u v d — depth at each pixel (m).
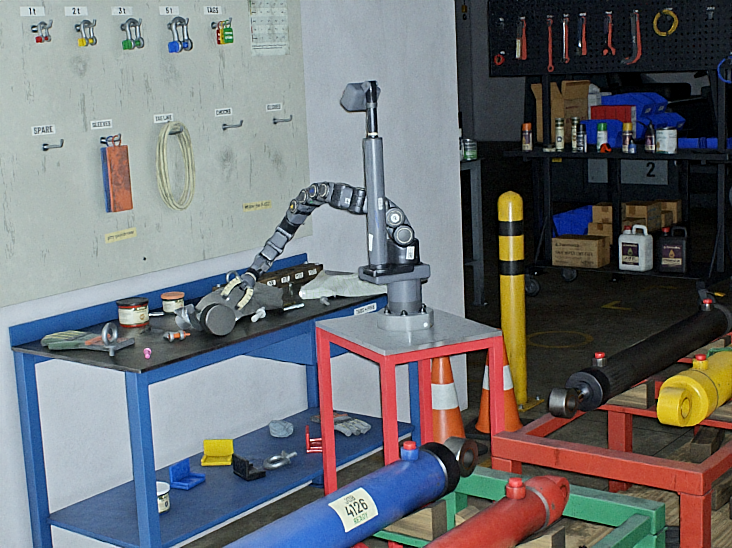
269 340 3.663
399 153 5.036
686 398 3.164
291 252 4.532
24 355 3.531
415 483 2.658
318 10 4.555
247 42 4.195
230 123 4.156
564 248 7.885
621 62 7.548
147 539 3.320
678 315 7.262
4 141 3.431
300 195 3.614
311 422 4.451
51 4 3.526
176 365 3.359
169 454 4.102
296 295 4.094
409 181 5.109
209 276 4.193
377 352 3.310
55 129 3.569
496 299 7.965
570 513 2.874
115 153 3.669
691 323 3.935
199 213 4.069
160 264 3.944
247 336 3.538
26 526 3.646
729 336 3.958
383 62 4.903
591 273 8.693
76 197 3.650
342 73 4.697
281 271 4.306
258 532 2.342
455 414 4.951
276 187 4.370
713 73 10.471
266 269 3.602
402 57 5.004
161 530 3.498
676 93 11.168
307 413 4.565
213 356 3.474
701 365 3.285
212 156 4.099
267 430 4.382
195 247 4.066
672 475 3.004
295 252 4.550
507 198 5.420
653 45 7.471
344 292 4.075
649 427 5.209
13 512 3.604
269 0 4.267
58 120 3.576
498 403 3.465
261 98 4.272
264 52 4.266
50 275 3.594
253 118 4.247
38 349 3.495
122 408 3.918
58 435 3.718
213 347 3.428
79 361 3.362
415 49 5.074
